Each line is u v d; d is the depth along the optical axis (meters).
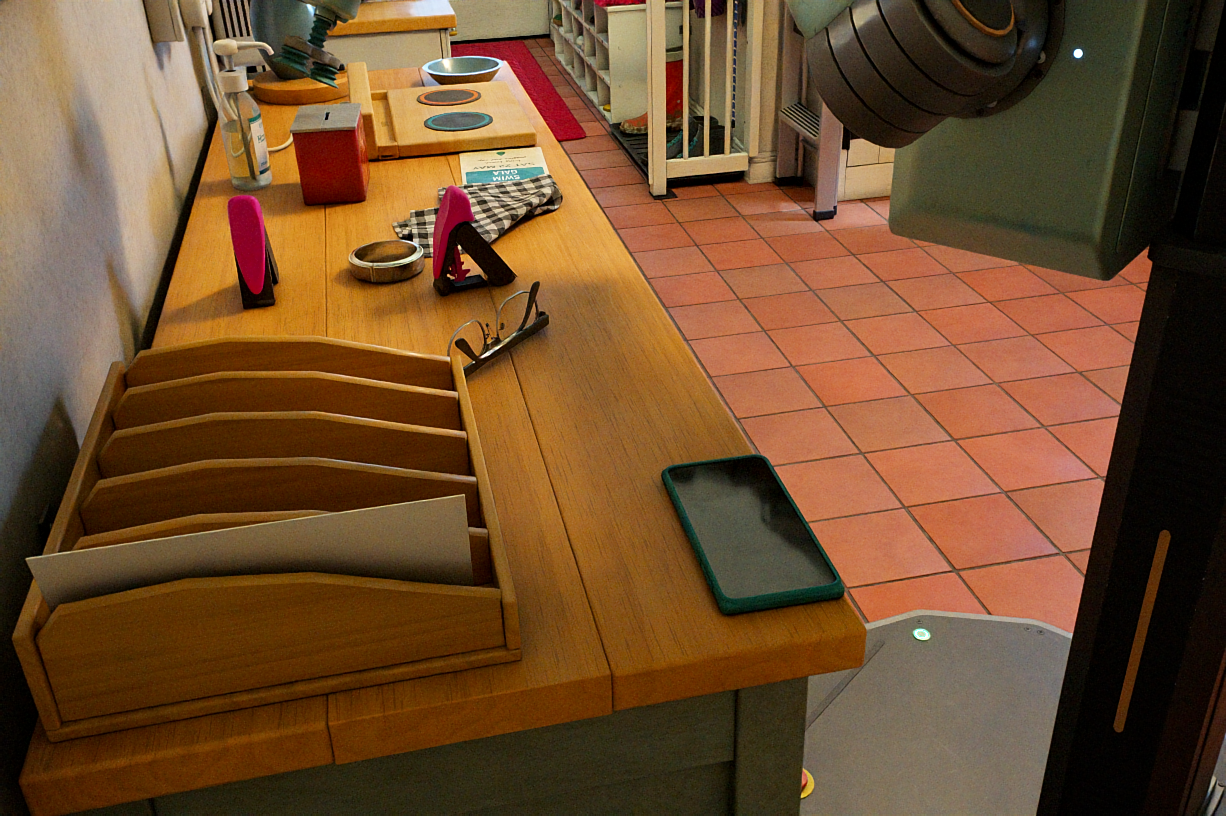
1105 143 0.768
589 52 4.788
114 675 0.588
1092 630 0.988
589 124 4.504
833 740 1.309
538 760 0.678
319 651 0.609
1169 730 0.979
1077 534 2.067
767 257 3.253
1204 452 0.860
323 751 0.608
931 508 2.150
